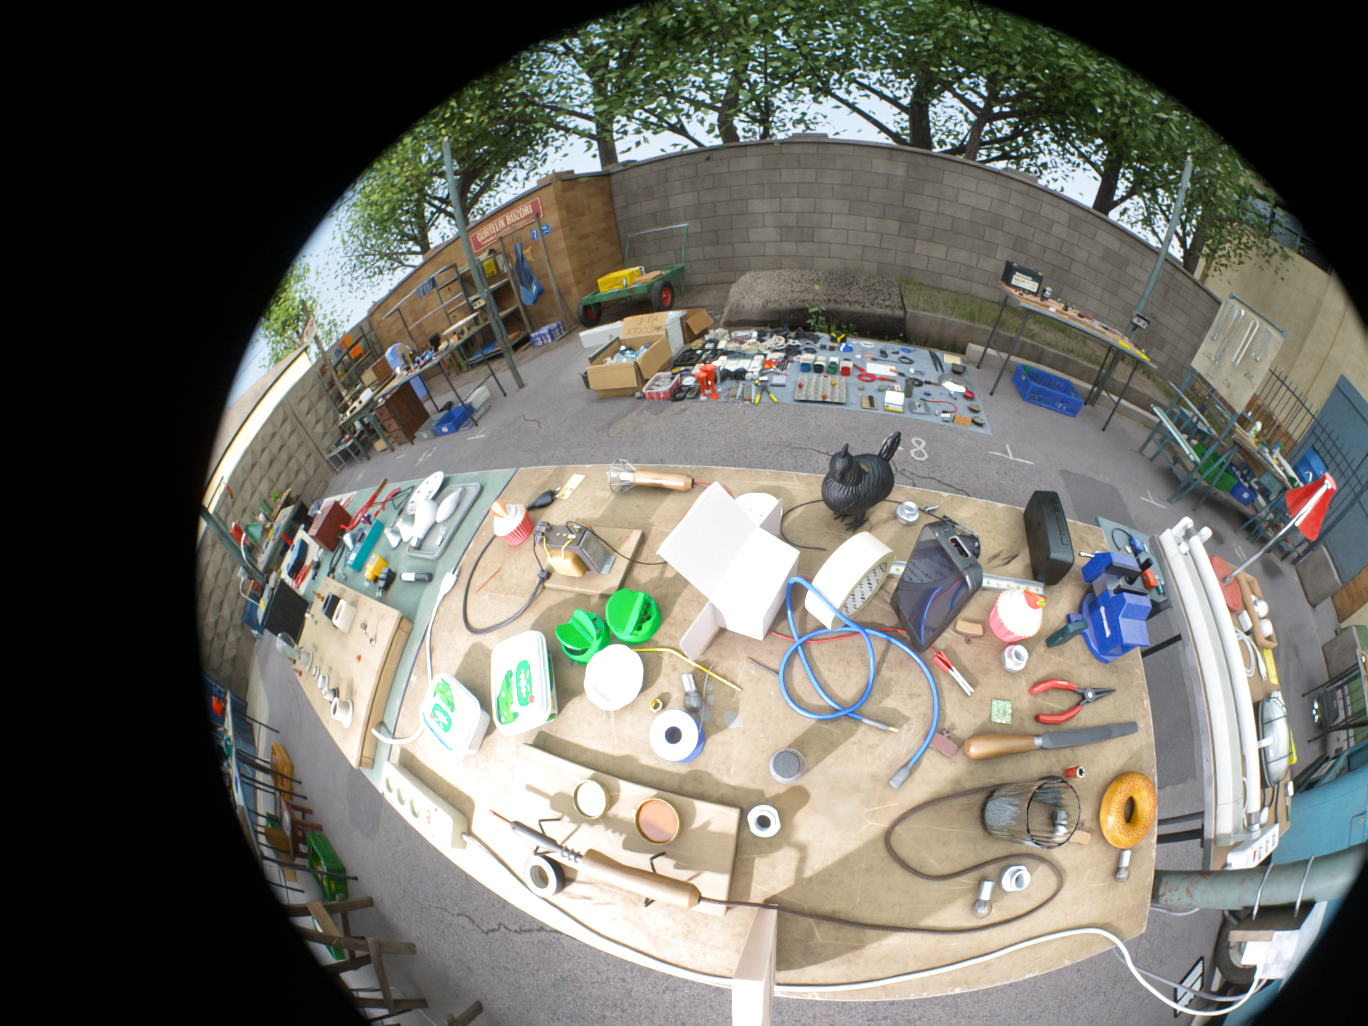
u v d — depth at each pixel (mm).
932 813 327
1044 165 2361
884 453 432
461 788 289
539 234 1736
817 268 3312
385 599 414
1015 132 1729
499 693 324
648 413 1879
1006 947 238
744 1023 112
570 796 299
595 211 2144
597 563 432
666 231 2808
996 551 498
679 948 241
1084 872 273
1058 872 275
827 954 248
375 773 253
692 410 1876
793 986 224
